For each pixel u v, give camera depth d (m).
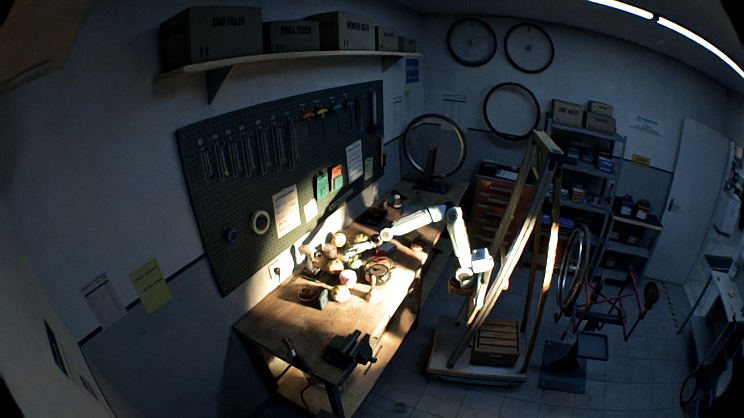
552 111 2.489
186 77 0.980
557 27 2.278
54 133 0.540
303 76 1.592
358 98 2.097
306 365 1.201
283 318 1.496
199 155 1.108
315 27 1.237
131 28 0.692
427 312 2.645
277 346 1.322
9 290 0.216
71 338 0.584
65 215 0.625
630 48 1.914
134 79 0.780
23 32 0.081
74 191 0.652
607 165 2.269
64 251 0.623
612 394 1.435
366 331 1.421
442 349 2.057
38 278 0.509
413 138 3.262
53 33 0.143
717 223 2.911
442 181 2.783
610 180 2.585
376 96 2.320
